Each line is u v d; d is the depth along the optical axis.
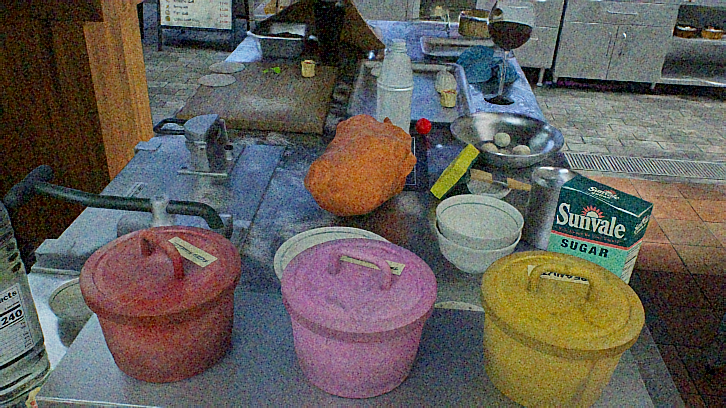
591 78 4.040
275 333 0.592
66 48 1.957
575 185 0.688
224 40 4.796
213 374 0.543
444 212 0.851
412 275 0.535
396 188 0.980
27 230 2.320
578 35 3.912
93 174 2.178
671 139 3.446
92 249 0.833
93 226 0.882
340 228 0.884
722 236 2.563
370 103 1.379
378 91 1.124
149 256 0.544
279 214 0.948
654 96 4.074
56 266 0.797
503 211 0.854
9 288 0.544
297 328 0.514
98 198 0.828
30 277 0.788
